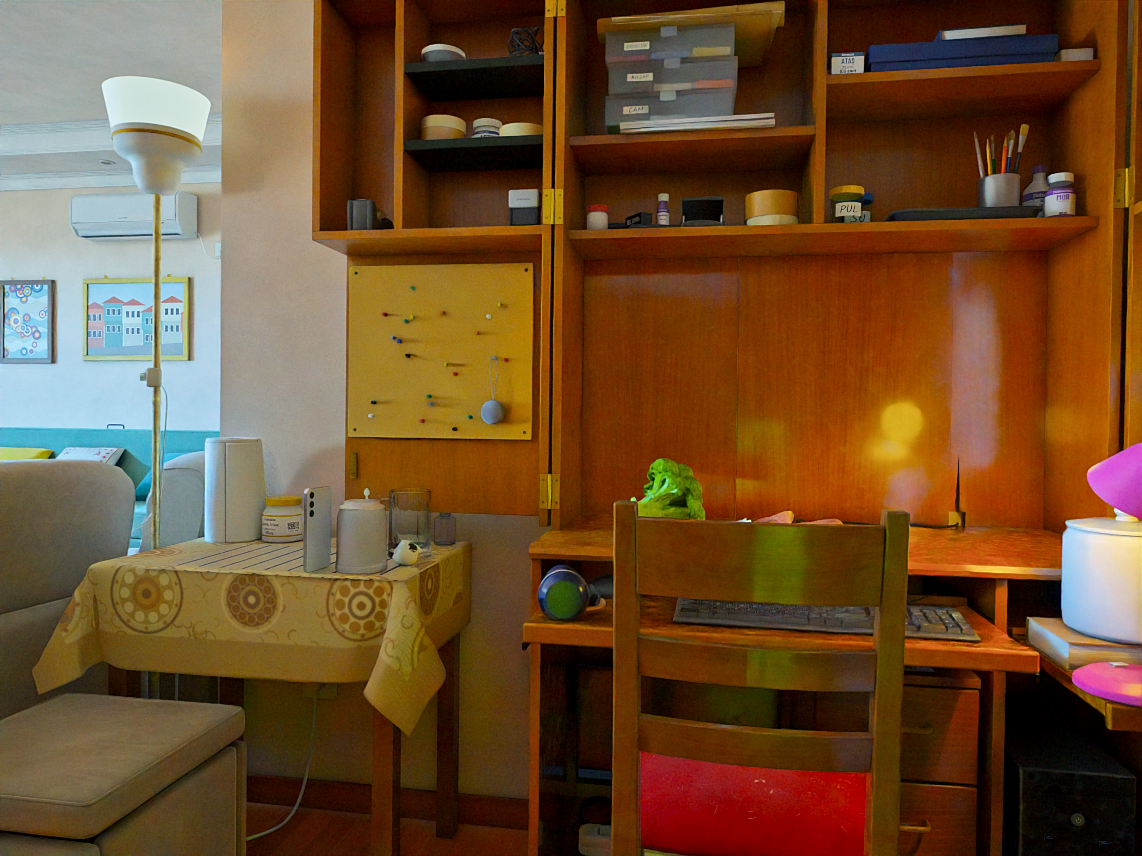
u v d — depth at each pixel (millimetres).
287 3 1967
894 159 1700
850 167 1715
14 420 5563
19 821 1140
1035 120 1653
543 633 1177
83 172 5377
